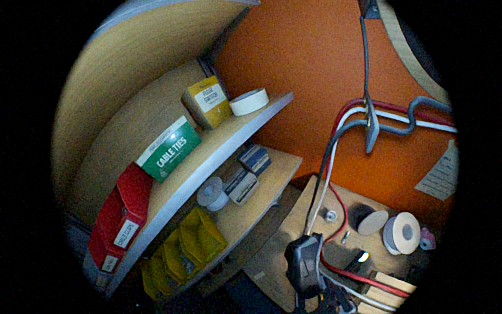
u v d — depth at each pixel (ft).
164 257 0.807
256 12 0.403
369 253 0.530
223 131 0.740
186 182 0.490
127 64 0.243
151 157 0.530
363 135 0.681
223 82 1.509
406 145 0.340
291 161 1.557
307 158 1.553
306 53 0.552
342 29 0.235
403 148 0.375
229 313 1.147
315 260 0.400
